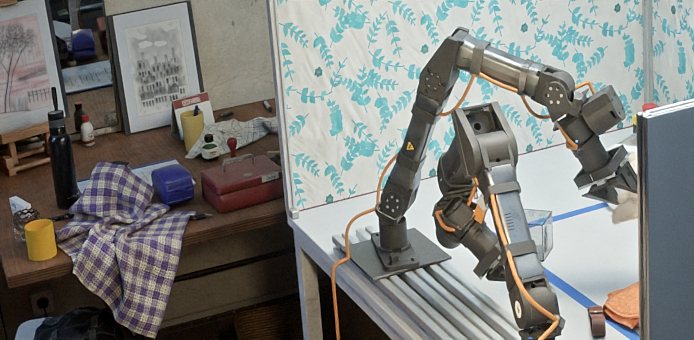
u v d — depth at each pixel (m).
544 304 2.215
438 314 2.538
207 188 3.576
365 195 3.281
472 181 2.550
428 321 2.515
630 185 2.577
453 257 2.883
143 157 4.021
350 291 2.893
